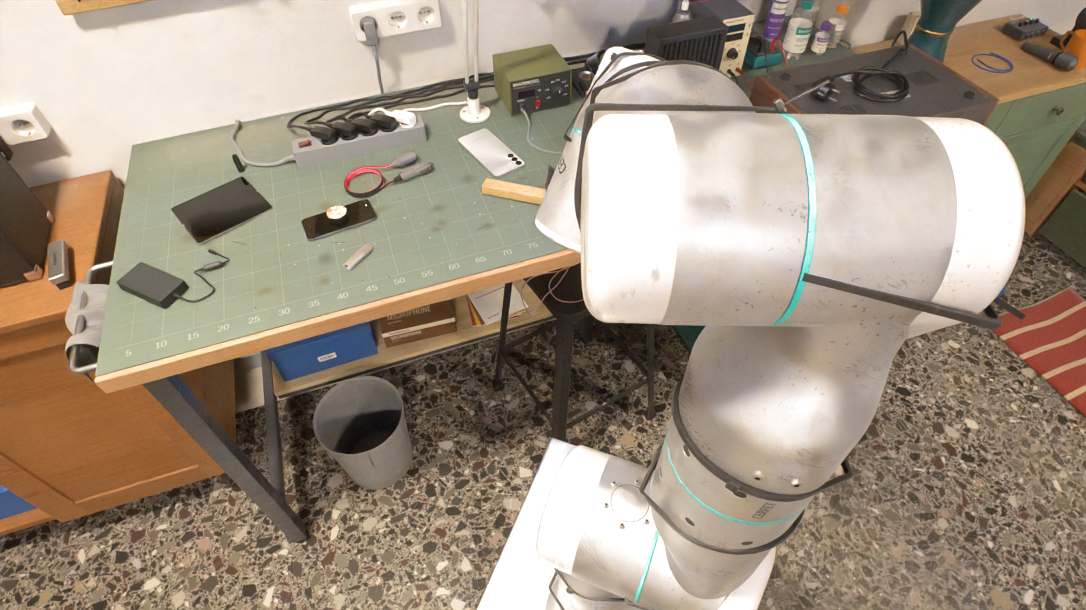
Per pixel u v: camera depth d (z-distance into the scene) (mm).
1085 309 2127
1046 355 1999
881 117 262
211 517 1692
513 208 1189
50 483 1447
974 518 1655
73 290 1129
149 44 1242
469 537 1648
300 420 1895
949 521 1651
